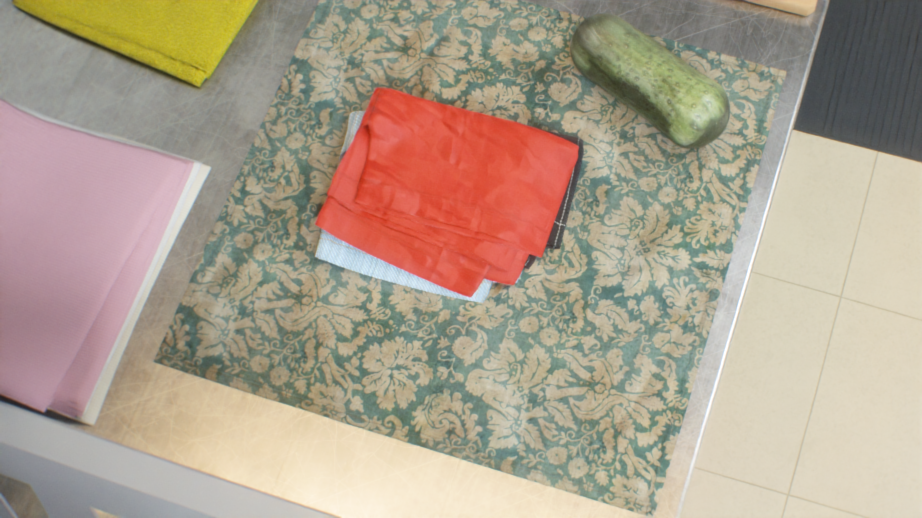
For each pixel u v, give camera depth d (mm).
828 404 2052
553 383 1106
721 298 1136
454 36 1233
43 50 1229
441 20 1240
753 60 1226
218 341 1118
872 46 2295
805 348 2087
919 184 2197
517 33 1235
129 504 824
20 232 1140
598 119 1201
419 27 1237
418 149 1152
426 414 1095
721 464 2015
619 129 1197
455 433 1089
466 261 1130
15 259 1130
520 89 1212
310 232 1157
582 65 1189
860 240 2158
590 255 1150
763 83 1216
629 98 1175
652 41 1180
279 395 1101
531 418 1094
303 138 1192
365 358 1113
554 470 1078
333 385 1104
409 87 1213
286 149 1188
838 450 2024
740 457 2019
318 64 1222
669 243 1154
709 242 1155
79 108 1205
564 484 1073
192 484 804
